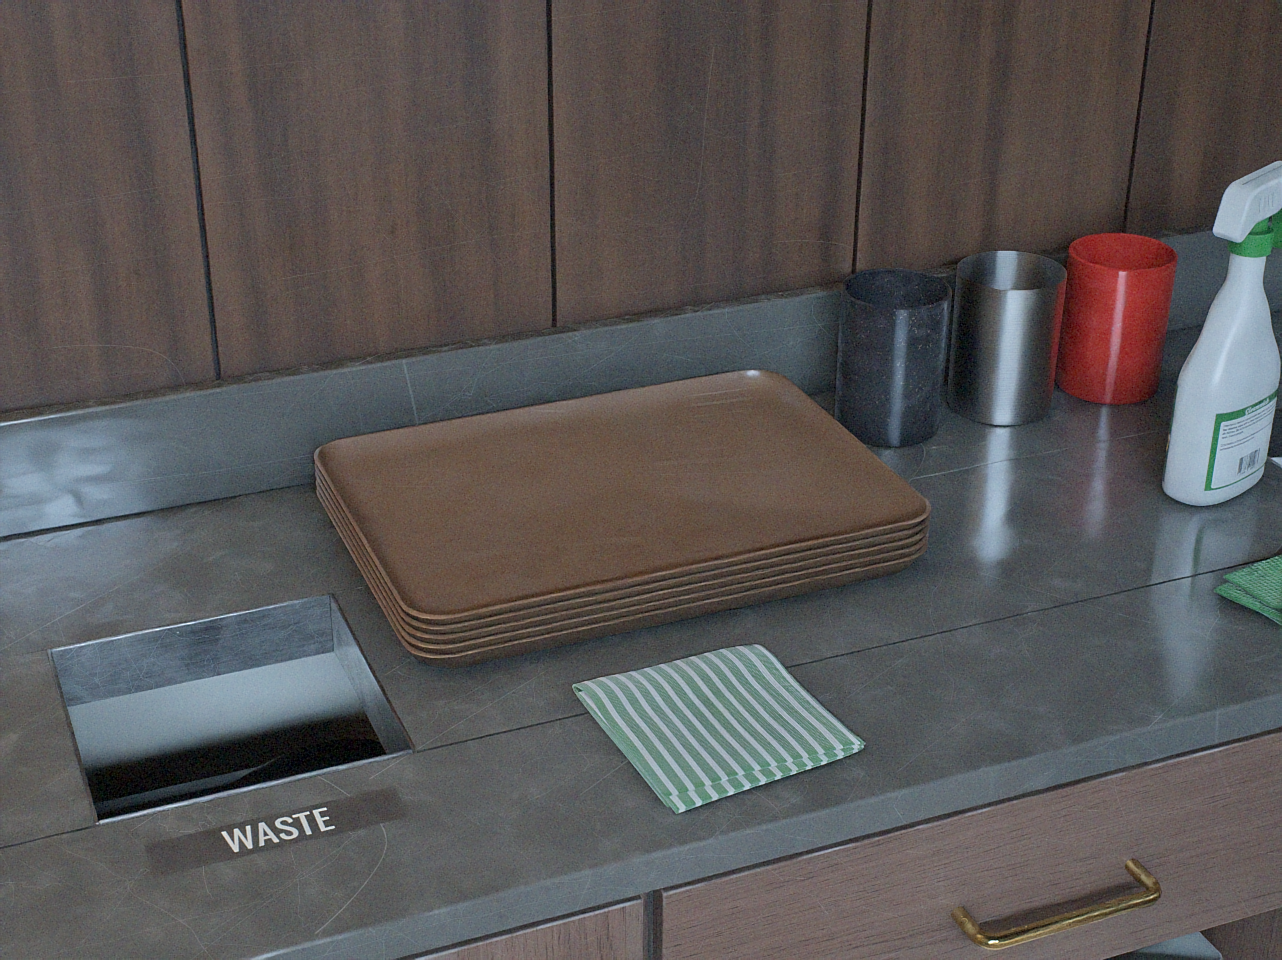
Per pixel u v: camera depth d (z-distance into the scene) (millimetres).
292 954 1152
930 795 1296
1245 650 1436
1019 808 1336
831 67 1703
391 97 1564
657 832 1245
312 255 1596
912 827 1306
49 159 1484
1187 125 1876
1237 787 1412
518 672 1407
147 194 1523
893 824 1295
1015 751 1324
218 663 1487
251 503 1630
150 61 1481
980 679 1401
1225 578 1506
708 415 1695
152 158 1513
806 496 1565
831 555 1480
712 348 1754
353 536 1503
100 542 1572
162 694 1702
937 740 1334
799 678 1401
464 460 1619
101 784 1717
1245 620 1472
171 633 1461
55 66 1456
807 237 1768
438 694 1382
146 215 1530
